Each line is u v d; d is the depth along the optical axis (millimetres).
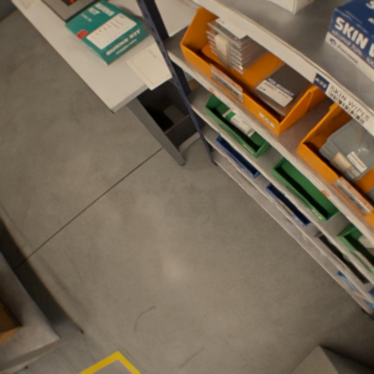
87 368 1520
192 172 1726
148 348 1522
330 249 1073
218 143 1180
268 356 1440
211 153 1592
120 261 1657
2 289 1466
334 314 1453
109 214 1727
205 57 634
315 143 564
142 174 1758
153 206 1708
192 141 1565
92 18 878
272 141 584
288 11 300
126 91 870
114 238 1691
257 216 1630
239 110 604
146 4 535
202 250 1622
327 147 508
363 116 277
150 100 1665
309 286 1509
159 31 630
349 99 275
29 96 2005
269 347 1453
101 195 1758
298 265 1543
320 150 533
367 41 234
